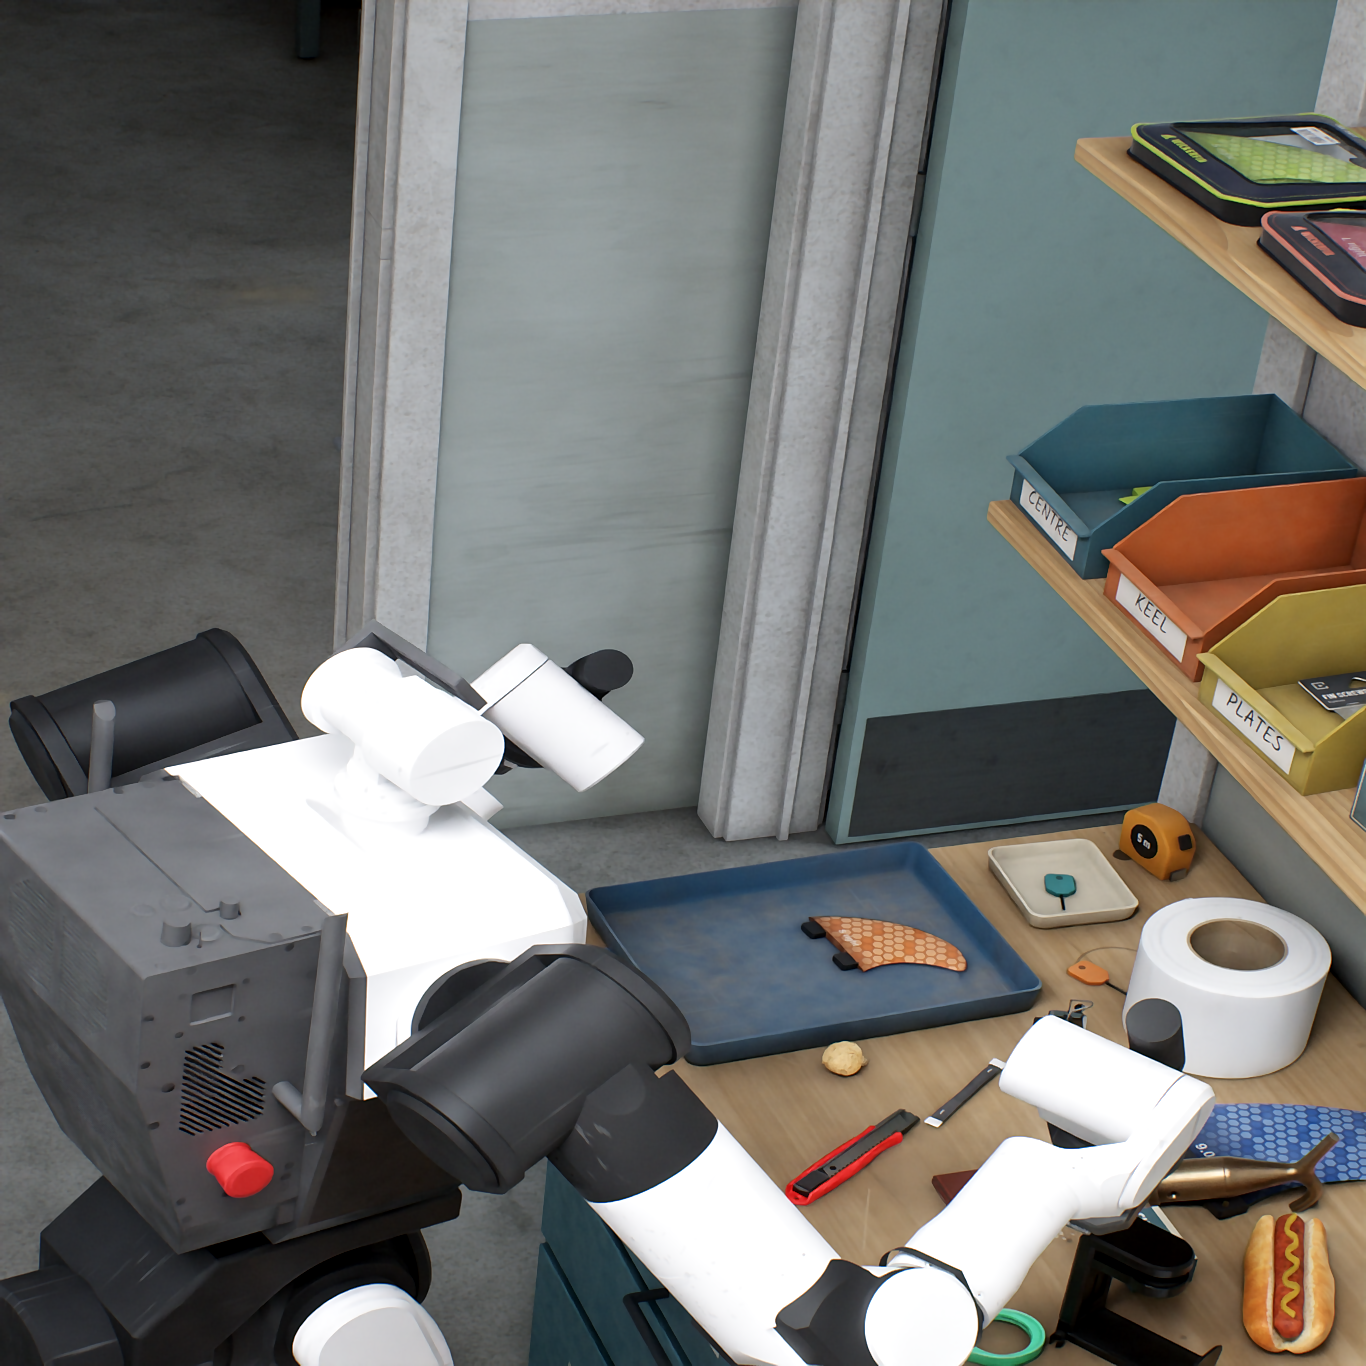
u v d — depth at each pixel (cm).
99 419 529.1
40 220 599.5
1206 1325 245.8
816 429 395.2
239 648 211.8
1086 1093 206.1
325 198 617.0
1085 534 261.3
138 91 661.4
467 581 405.1
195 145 636.9
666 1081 184.3
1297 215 237.3
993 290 384.4
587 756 237.8
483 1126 177.9
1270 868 298.0
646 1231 184.9
